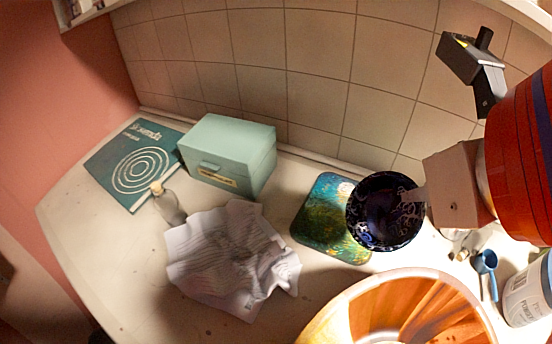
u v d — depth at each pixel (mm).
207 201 412
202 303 283
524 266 223
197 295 281
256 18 321
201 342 242
